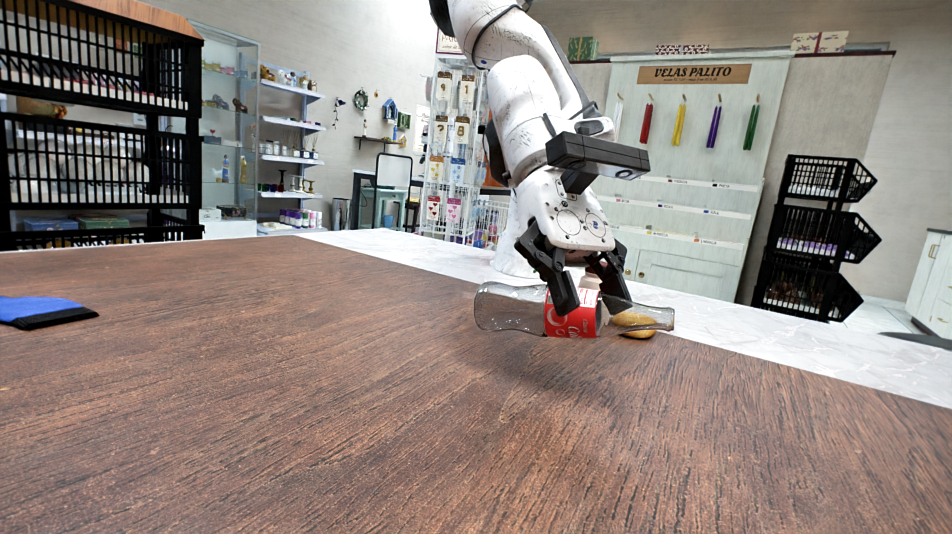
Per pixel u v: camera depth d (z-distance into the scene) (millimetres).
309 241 1189
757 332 829
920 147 4703
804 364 687
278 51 4243
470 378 509
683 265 2438
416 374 503
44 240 965
